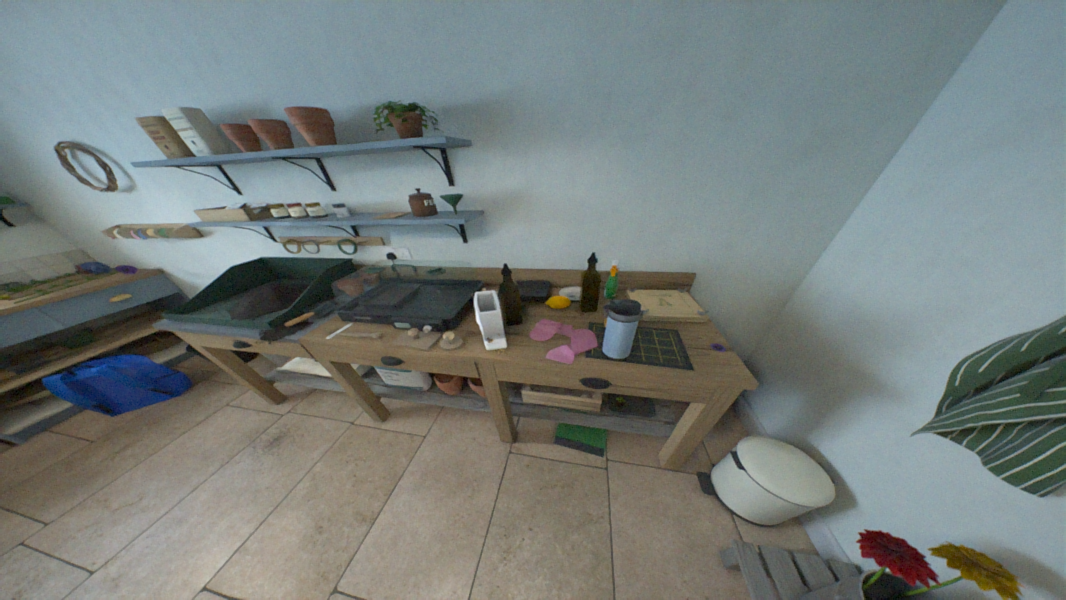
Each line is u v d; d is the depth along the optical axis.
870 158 0.806
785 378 1.141
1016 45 0.576
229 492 1.202
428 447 1.348
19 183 1.601
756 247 1.036
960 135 0.654
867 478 0.802
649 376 0.767
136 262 1.910
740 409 1.406
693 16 0.693
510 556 0.956
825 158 0.826
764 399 1.257
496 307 0.872
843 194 0.876
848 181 0.852
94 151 1.340
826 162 0.832
